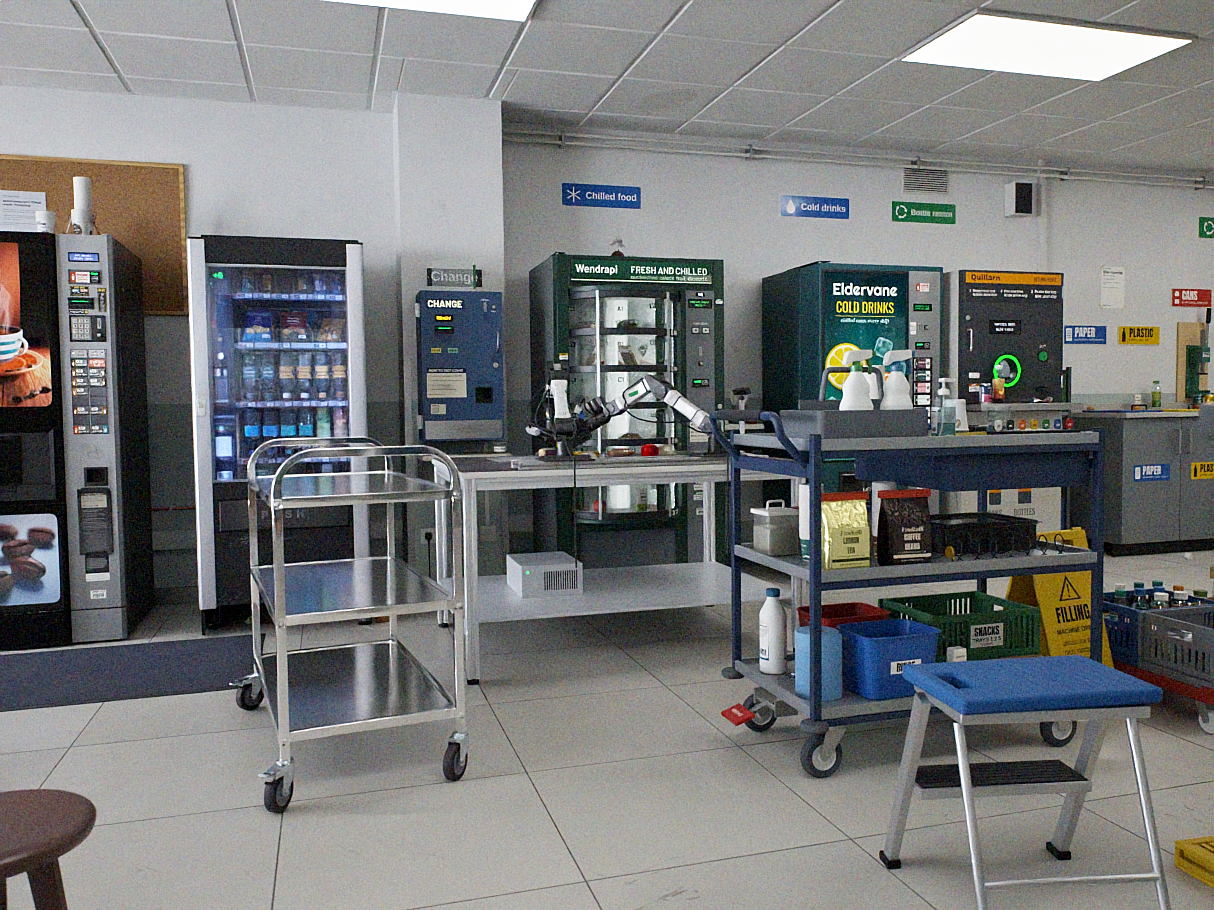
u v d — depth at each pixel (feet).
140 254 16.577
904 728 10.110
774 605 9.847
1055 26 13.809
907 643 8.971
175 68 15.245
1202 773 8.808
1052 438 9.104
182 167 16.687
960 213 21.315
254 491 10.933
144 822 8.041
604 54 14.862
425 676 10.058
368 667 10.441
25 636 13.816
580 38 14.198
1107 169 22.403
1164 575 18.562
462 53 14.748
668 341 16.425
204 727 10.414
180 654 13.417
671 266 16.792
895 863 7.070
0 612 13.711
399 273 17.125
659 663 12.743
